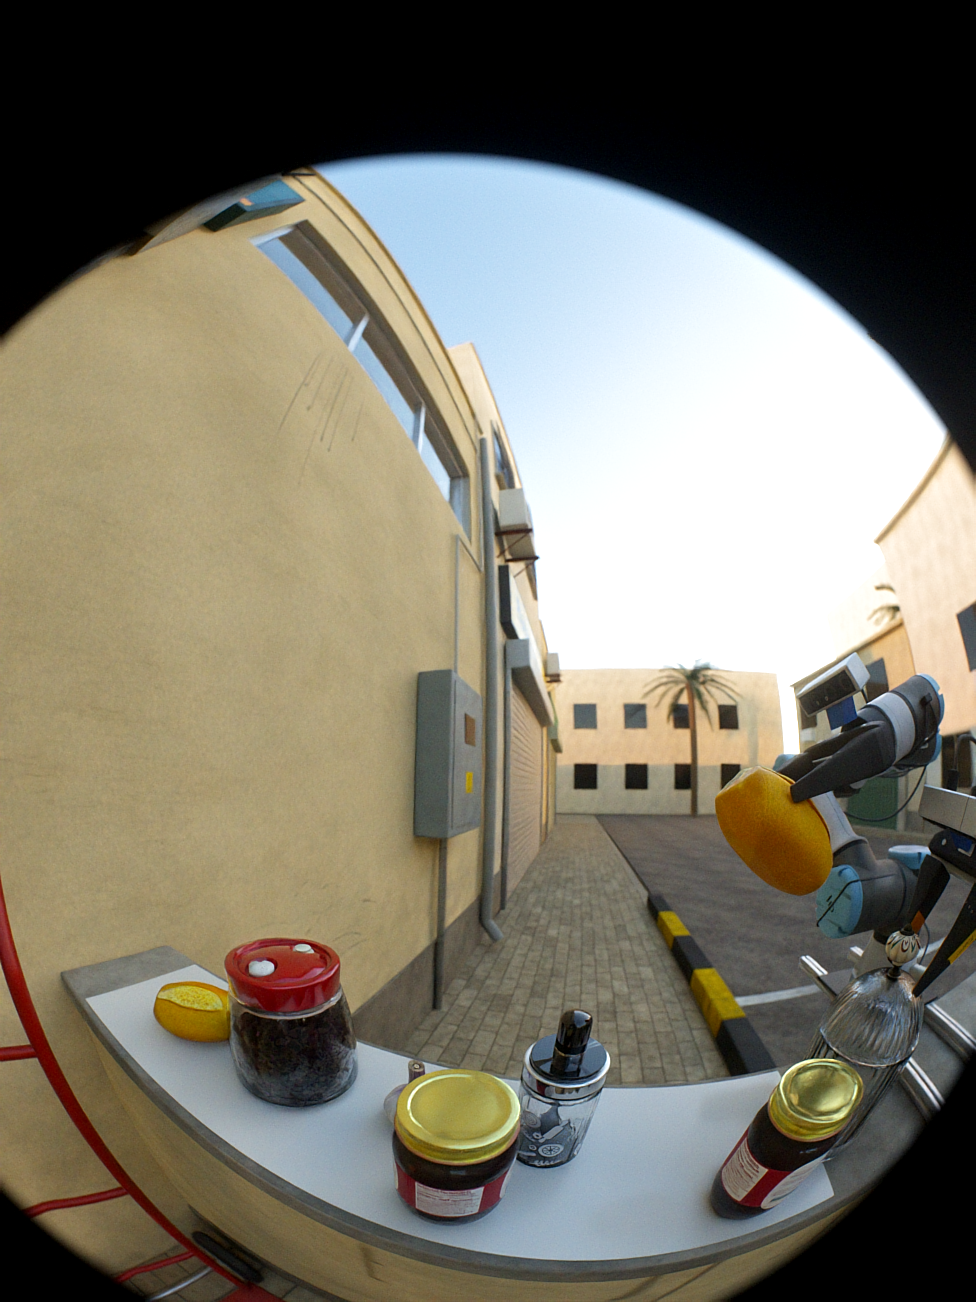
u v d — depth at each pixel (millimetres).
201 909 627
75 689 394
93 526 358
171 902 562
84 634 396
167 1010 290
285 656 874
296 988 259
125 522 415
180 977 435
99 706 439
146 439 383
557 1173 166
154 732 548
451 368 2189
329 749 1060
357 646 1185
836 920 238
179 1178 265
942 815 81
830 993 263
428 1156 126
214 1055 288
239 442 603
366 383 1050
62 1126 167
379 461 1231
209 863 659
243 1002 254
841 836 285
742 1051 873
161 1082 214
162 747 565
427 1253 94
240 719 748
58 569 321
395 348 1333
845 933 220
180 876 589
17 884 282
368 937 1237
